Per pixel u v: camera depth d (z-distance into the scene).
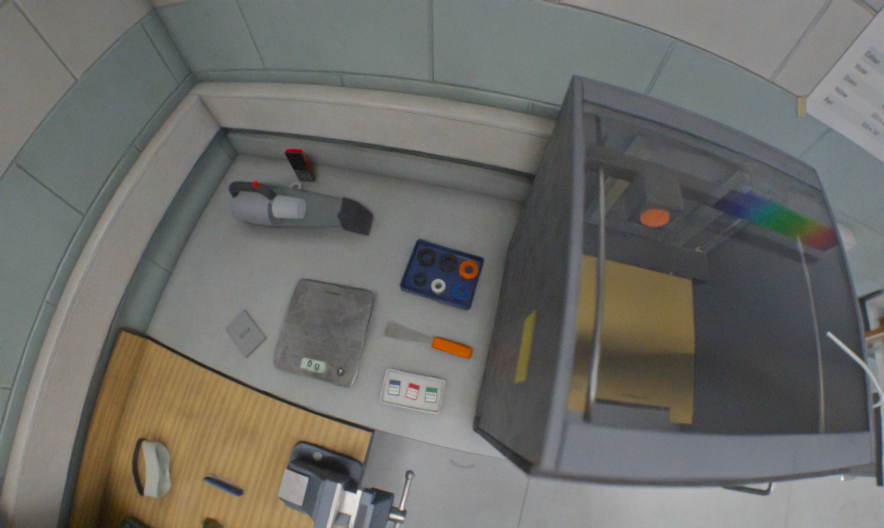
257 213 0.761
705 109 0.491
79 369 0.459
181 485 0.545
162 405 0.622
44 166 0.365
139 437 0.579
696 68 0.431
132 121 0.550
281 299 0.754
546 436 0.206
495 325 0.697
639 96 0.361
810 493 1.118
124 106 0.515
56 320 0.419
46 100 0.332
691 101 0.489
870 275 0.656
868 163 0.390
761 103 0.427
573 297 0.248
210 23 0.537
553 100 0.590
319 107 0.676
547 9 0.433
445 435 0.637
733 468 0.184
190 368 0.668
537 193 0.505
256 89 0.676
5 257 0.310
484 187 0.857
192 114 0.683
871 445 0.169
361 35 0.545
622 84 0.513
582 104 0.347
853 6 0.210
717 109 0.480
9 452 0.286
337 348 0.693
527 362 0.320
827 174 0.470
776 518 1.094
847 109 0.337
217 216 0.853
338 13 0.506
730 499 1.195
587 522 1.222
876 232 0.513
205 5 0.494
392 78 0.629
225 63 0.642
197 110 0.695
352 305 0.735
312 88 0.668
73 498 0.413
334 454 0.599
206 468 0.571
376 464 1.348
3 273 0.308
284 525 0.535
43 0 0.251
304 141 0.854
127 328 0.637
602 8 0.404
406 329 0.732
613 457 0.197
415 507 1.267
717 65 0.409
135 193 0.574
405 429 0.641
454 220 0.854
